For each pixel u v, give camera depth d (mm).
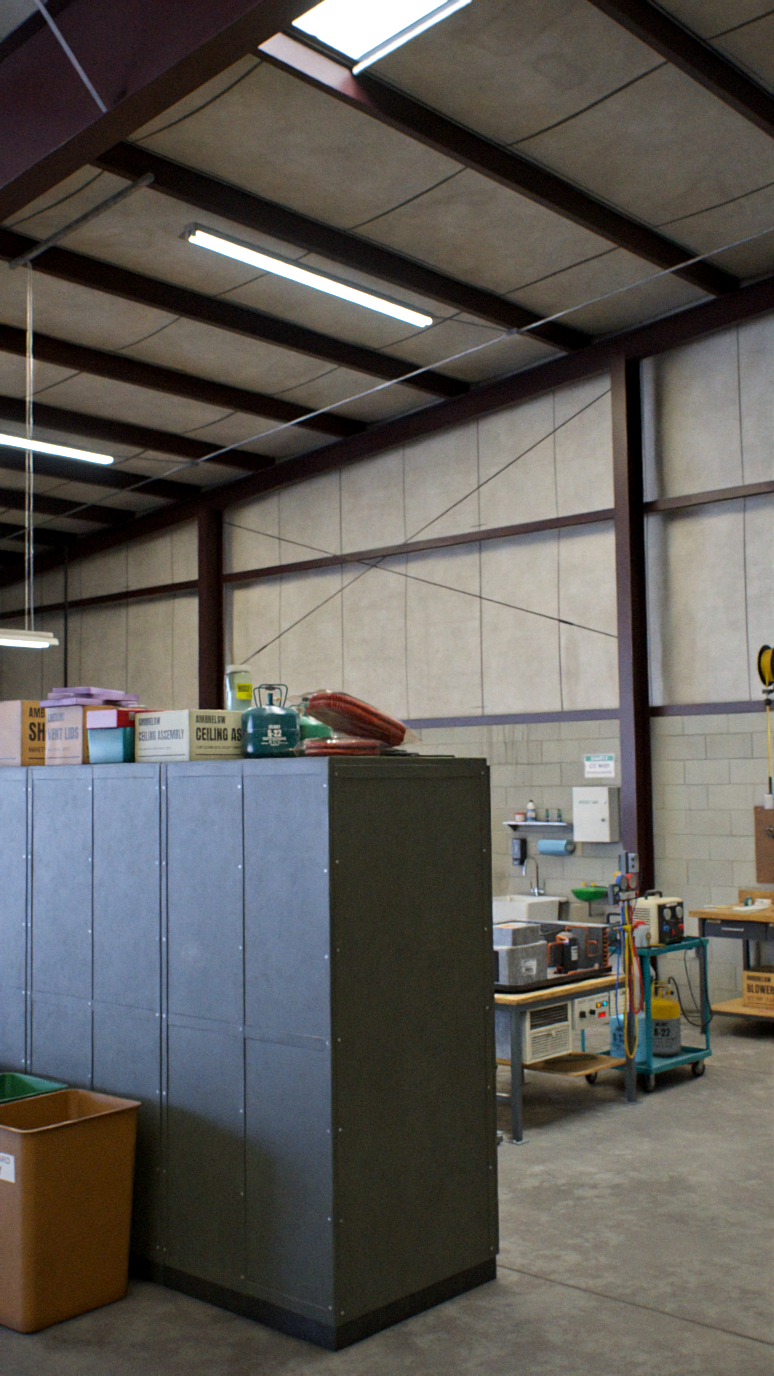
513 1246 5481
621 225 9786
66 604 16908
